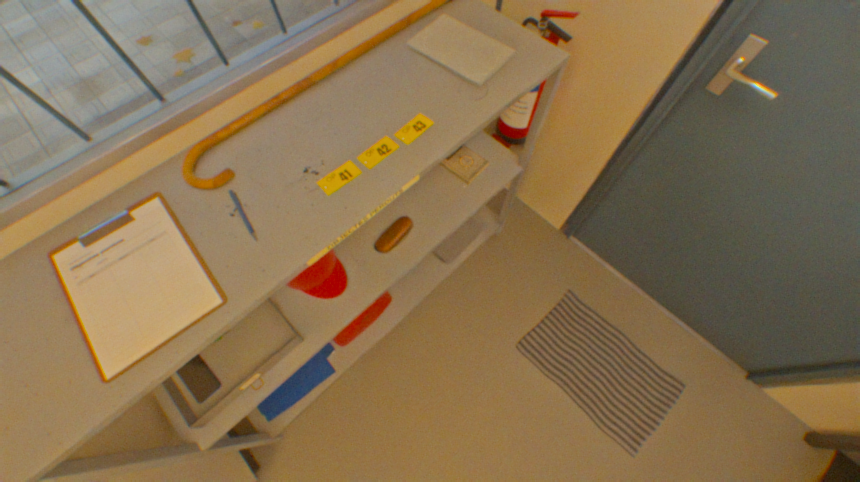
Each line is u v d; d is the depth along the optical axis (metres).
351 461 1.393
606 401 1.476
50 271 0.658
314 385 1.398
